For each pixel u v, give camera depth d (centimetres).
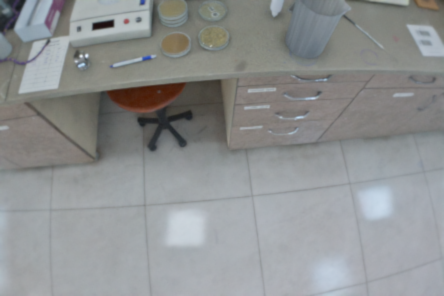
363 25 88.4
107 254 142.3
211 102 176.3
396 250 148.1
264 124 127.0
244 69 79.0
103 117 170.1
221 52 80.8
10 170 155.0
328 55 82.4
